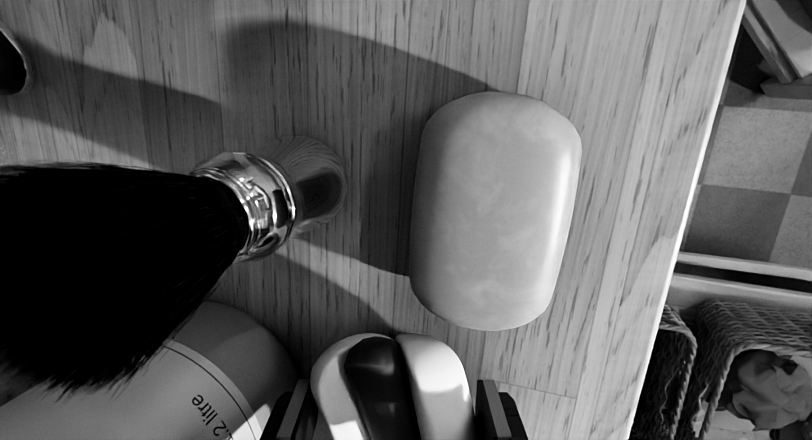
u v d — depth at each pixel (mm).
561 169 145
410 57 173
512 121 142
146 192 102
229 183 135
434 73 172
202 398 178
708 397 760
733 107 916
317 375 171
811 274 799
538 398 202
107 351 93
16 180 88
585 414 198
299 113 191
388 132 184
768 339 627
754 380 669
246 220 137
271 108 194
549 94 164
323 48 180
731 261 826
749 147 930
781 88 802
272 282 221
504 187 147
